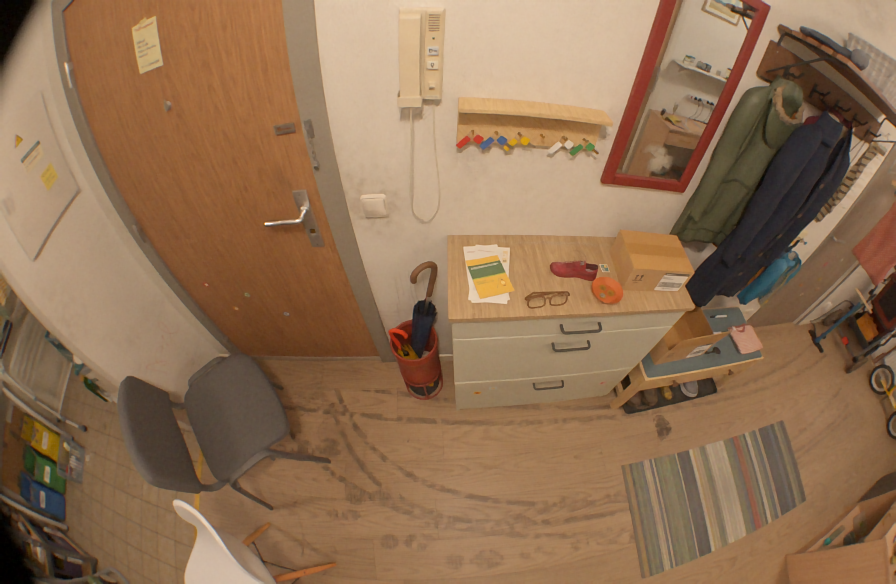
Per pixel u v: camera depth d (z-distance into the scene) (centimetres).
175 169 64.9
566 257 110.5
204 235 87.2
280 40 50.8
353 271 114.4
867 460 159.9
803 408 187.4
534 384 139.7
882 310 185.8
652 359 144.8
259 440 94.8
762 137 79.8
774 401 189.1
